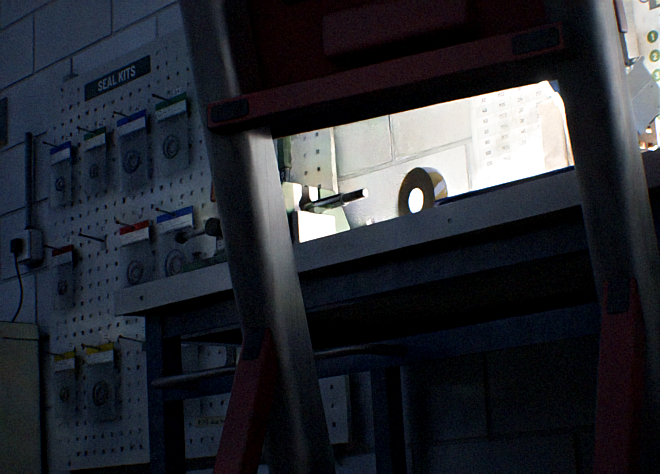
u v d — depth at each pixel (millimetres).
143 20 3467
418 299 2269
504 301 2355
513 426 2463
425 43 1264
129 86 3394
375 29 1269
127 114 3387
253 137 1319
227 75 1303
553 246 1655
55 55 3757
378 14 1270
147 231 3233
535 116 2494
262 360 1292
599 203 1144
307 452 1323
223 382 2081
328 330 2506
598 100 1134
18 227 3804
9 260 3821
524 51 1133
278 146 2877
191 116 3192
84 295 3443
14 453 3482
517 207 1645
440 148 2672
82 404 3399
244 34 1334
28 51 3867
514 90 2537
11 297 3791
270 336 1310
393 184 2750
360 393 2755
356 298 1896
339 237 1866
